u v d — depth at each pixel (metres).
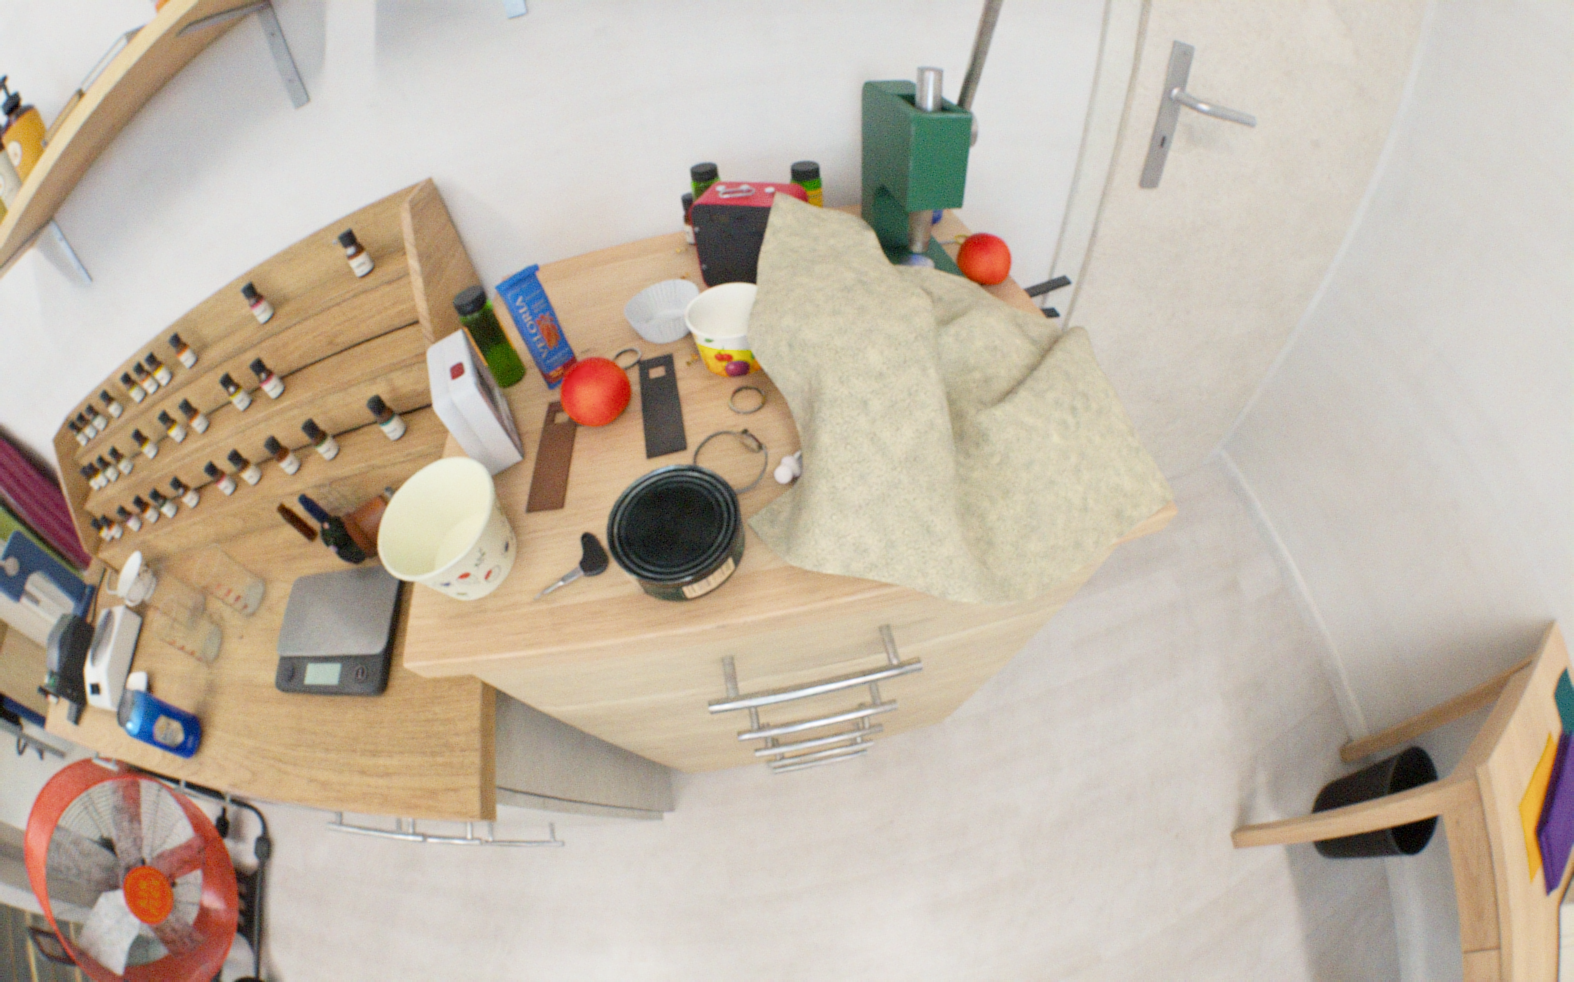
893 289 0.329
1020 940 0.767
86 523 0.474
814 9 0.424
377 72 0.361
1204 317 0.837
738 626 0.319
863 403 0.296
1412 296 0.575
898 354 0.299
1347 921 0.510
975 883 0.861
